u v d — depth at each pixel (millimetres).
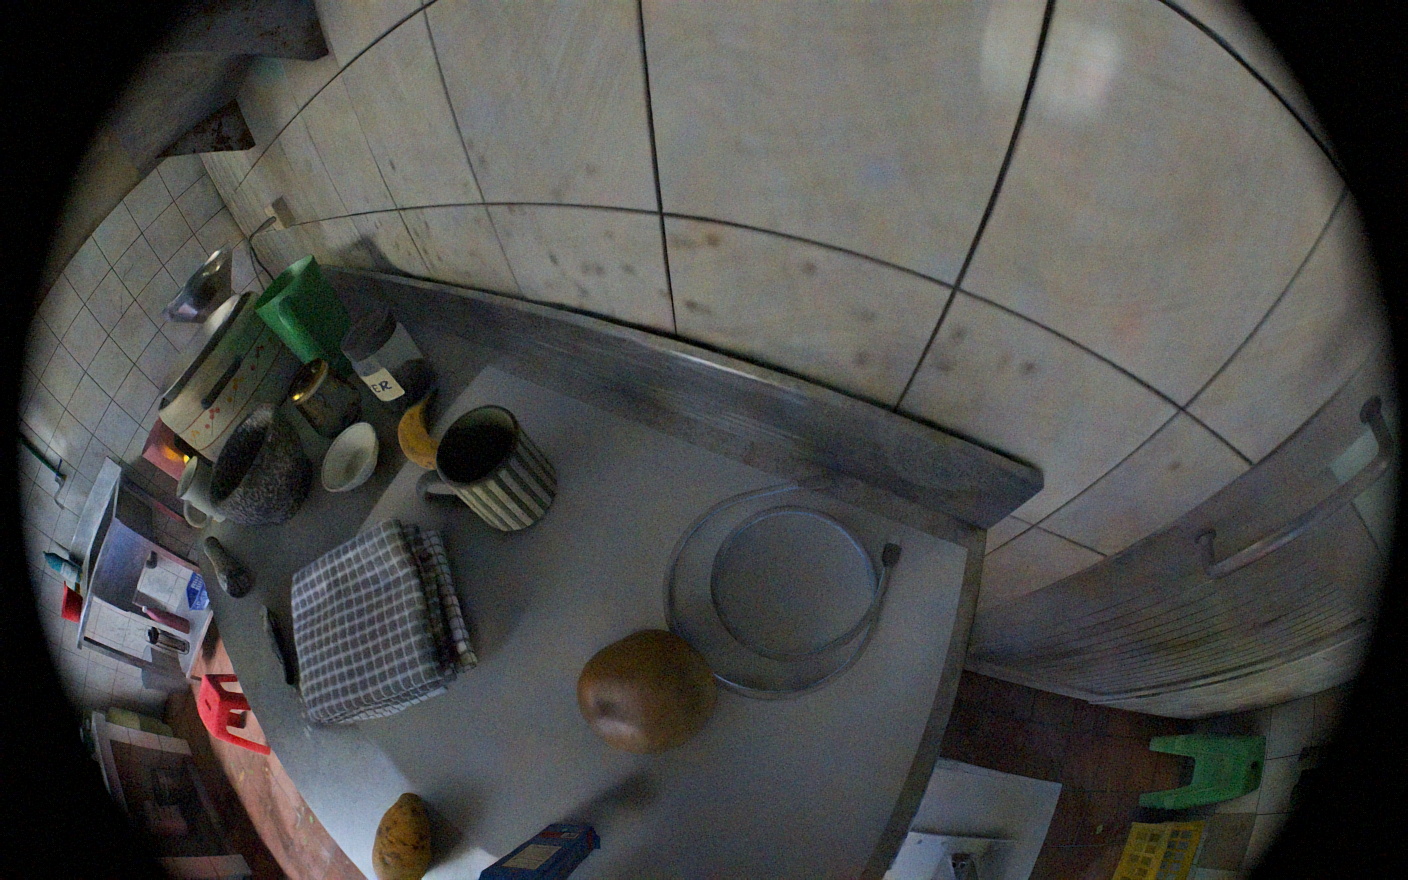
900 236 189
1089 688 672
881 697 247
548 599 298
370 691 191
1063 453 236
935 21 89
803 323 273
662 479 357
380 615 225
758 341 308
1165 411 156
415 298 458
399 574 248
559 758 228
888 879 325
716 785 219
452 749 222
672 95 170
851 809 201
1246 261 64
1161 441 171
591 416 399
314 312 370
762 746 234
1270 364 77
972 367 230
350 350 325
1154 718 620
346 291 583
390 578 245
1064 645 522
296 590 219
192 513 329
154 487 627
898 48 108
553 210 277
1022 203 137
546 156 233
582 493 351
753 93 156
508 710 246
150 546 475
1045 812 333
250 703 197
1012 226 149
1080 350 174
